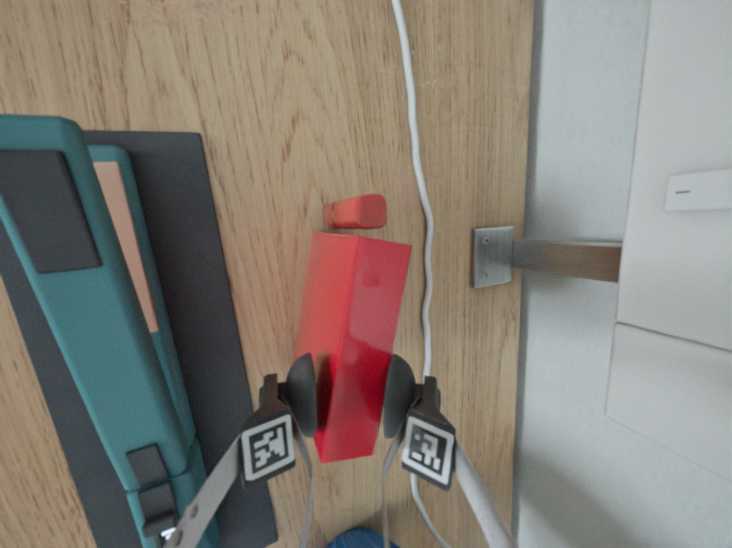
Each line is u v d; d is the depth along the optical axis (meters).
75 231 0.116
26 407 0.166
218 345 0.198
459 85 0.246
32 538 0.176
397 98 0.226
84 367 0.132
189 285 0.186
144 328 0.142
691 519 0.223
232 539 0.224
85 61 0.154
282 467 0.107
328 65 0.202
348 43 0.205
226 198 0.190
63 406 0.170
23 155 0.103
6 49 0.142
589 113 0.253
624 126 0.231
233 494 0.218
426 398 0.120
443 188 0.256
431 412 0.110
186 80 0.172
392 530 0.293
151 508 0.159
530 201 0.315
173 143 0.172
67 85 0.153
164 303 0.177
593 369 0.276
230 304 0.198
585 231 0.268
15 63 0.144
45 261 0.115
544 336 0.320
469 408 0.311
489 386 0.318
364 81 0.214
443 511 0.319
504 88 0.266
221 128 0.183
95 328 0.129
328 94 0.205
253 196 0.196
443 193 0.256
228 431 0.210
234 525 0.222
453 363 0.292
